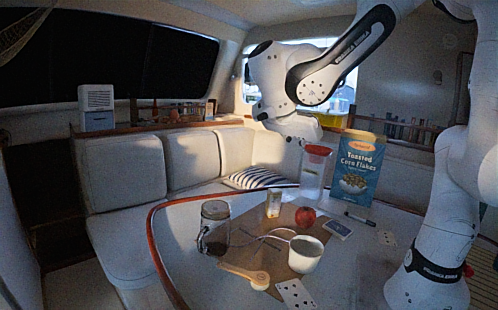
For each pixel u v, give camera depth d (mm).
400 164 1125
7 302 386
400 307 297
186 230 606
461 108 929
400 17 278
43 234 1718
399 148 1210
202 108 2349
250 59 438
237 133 1851
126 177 1113
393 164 1152
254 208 759
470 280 331
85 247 2295
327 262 492
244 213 721
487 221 534
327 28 1586
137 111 1747
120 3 1232
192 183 1540
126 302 751
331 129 1545
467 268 237
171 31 1727
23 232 816
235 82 2462
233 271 429
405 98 1280
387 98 1377
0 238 500
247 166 1983
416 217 691
